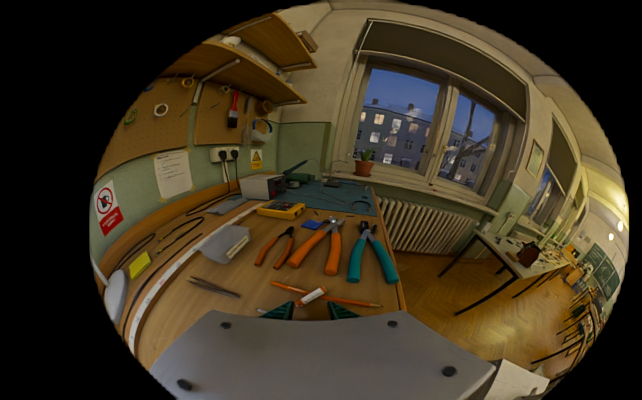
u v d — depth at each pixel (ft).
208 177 1.091
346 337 0.164
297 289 0.495
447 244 4.352
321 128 2.228
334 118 2.231
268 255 0.653
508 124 1.719
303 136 2.328
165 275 0.228
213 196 1.219
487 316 2.412
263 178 1.203
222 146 1.087
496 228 3.711
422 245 4.314
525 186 2.472
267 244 0.685
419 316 2.666
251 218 0.959
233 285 0.425
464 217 3.536
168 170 0.448
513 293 3.111
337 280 0.603
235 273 0.484
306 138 2.365
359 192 2.150
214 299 0.324
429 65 0.911
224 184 1.362
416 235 4.043
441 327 2.325
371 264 0.739
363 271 0.682
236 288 0.419
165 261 0.278
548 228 3.569
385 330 0.188
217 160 1.050
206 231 0.624
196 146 0.678
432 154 2.993
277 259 0.644
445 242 4.248
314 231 0.949
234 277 0.463
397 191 3.607
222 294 0.363
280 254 0.682
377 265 0.738
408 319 0.224
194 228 0.652
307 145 2.476
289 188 1.838
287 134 2.261
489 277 4.089
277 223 0.961
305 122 2.106
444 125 2.378
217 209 0.905
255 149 1.812
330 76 1.321
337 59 0.942
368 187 2.669
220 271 0.458
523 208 3.014
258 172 2.186
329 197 1.683
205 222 0.760
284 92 1.065
